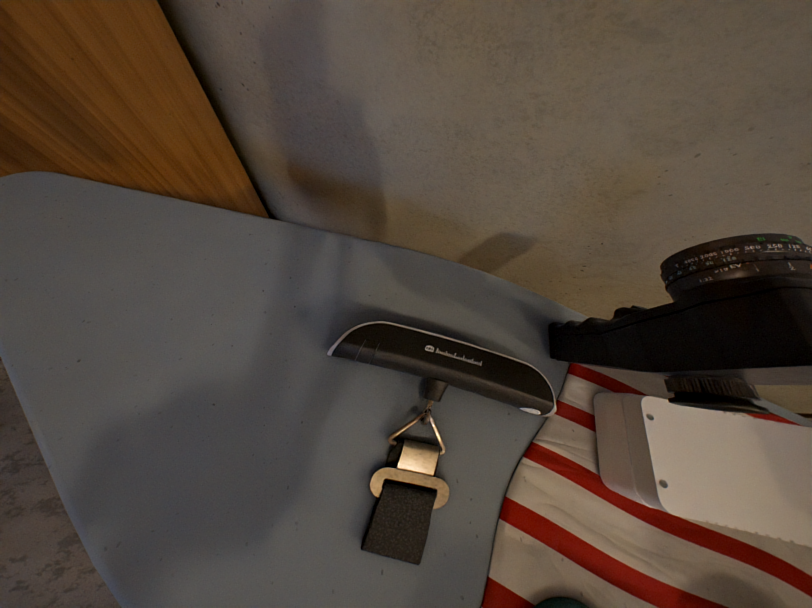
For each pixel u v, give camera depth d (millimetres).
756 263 98
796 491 139
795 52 124
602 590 140
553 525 150
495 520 148
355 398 168
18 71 200
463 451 163
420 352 163
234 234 215
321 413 160
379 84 224
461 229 334
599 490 164
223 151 367
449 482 153
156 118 284
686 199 195
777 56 127
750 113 146
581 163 206
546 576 138
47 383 144
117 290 176
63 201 203
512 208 271
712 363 99
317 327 187
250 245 213
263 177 445
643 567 148
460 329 207
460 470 157
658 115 163
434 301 217
